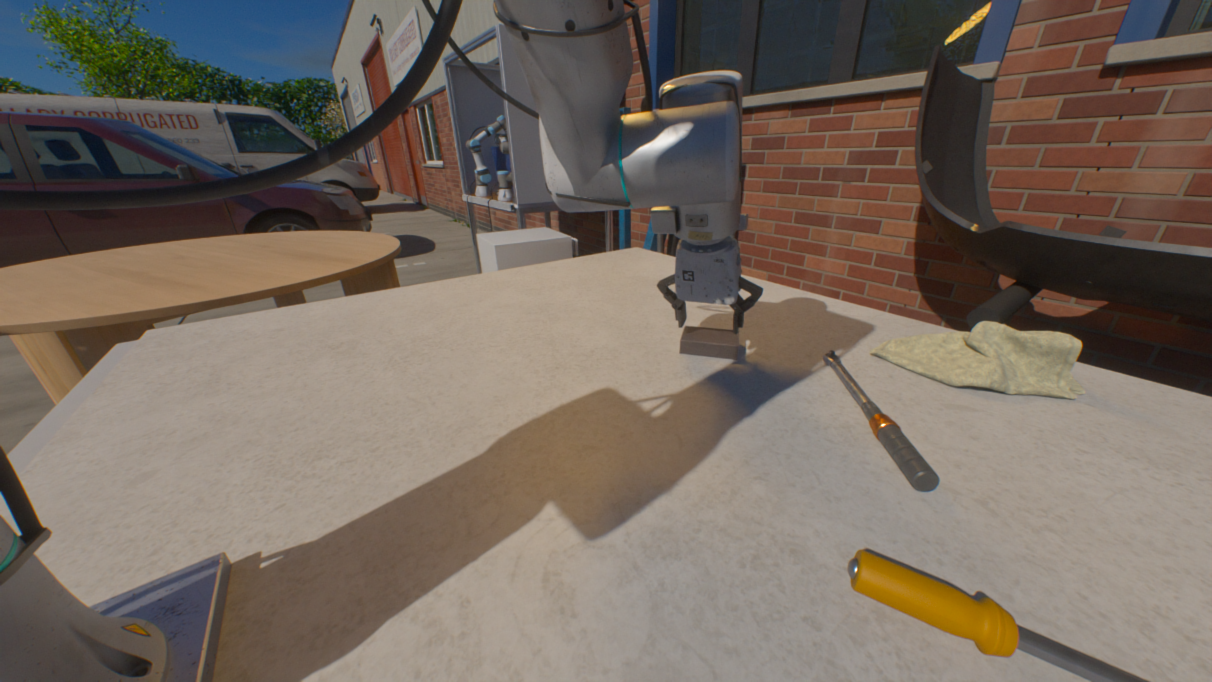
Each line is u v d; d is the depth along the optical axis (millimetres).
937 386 600
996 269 1222
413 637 291
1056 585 323
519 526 378
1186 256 851
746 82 2394
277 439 498
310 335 790
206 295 1114
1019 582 325
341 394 591
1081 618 300
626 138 408
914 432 501
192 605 295
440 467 451
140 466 455
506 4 309
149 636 266
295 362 686
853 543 359
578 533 370
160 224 3514
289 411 553
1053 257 1045
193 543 364
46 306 1039
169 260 1505
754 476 434
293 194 3978
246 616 305
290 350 729
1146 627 294
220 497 413
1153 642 285
